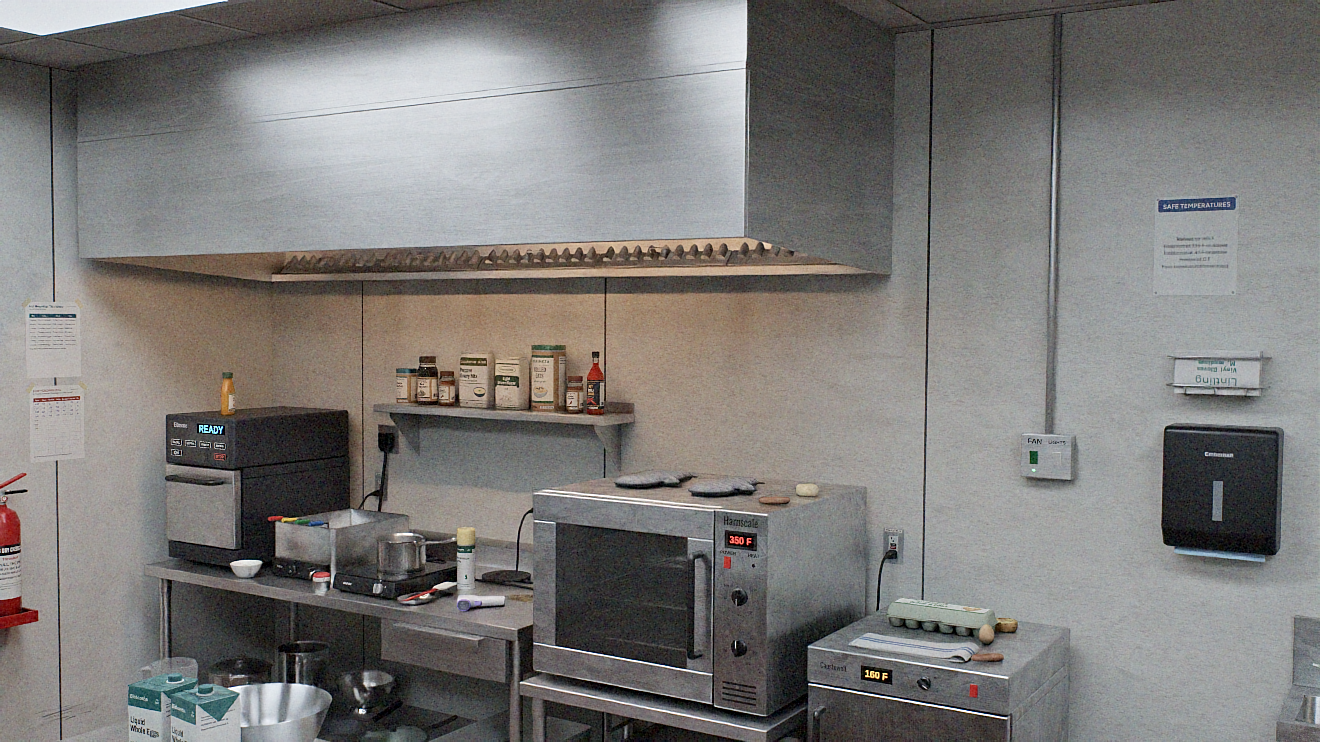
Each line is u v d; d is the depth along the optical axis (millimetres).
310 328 5421
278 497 4874
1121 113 3636
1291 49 3399
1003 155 3820
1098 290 3688
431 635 4058
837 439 4143
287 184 4030
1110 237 3665
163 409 5087
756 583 3426
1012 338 3826
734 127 3173
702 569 3515
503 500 4895
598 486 3931
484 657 3989
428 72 3705
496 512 4916
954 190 3904
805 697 3693
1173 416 3592
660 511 3581
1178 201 3562
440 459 5058
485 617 4059
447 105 3667
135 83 4420
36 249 4610
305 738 2614
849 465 4123
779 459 4257
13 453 4560
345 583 4401
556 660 3796
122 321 4918
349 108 3874
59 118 4669
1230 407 3512
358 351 5276
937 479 3967
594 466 4662
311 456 5009
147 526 5041
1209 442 3424
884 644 3449
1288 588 3452
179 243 4321
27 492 4610
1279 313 3438
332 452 5103
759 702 3435
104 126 4521
